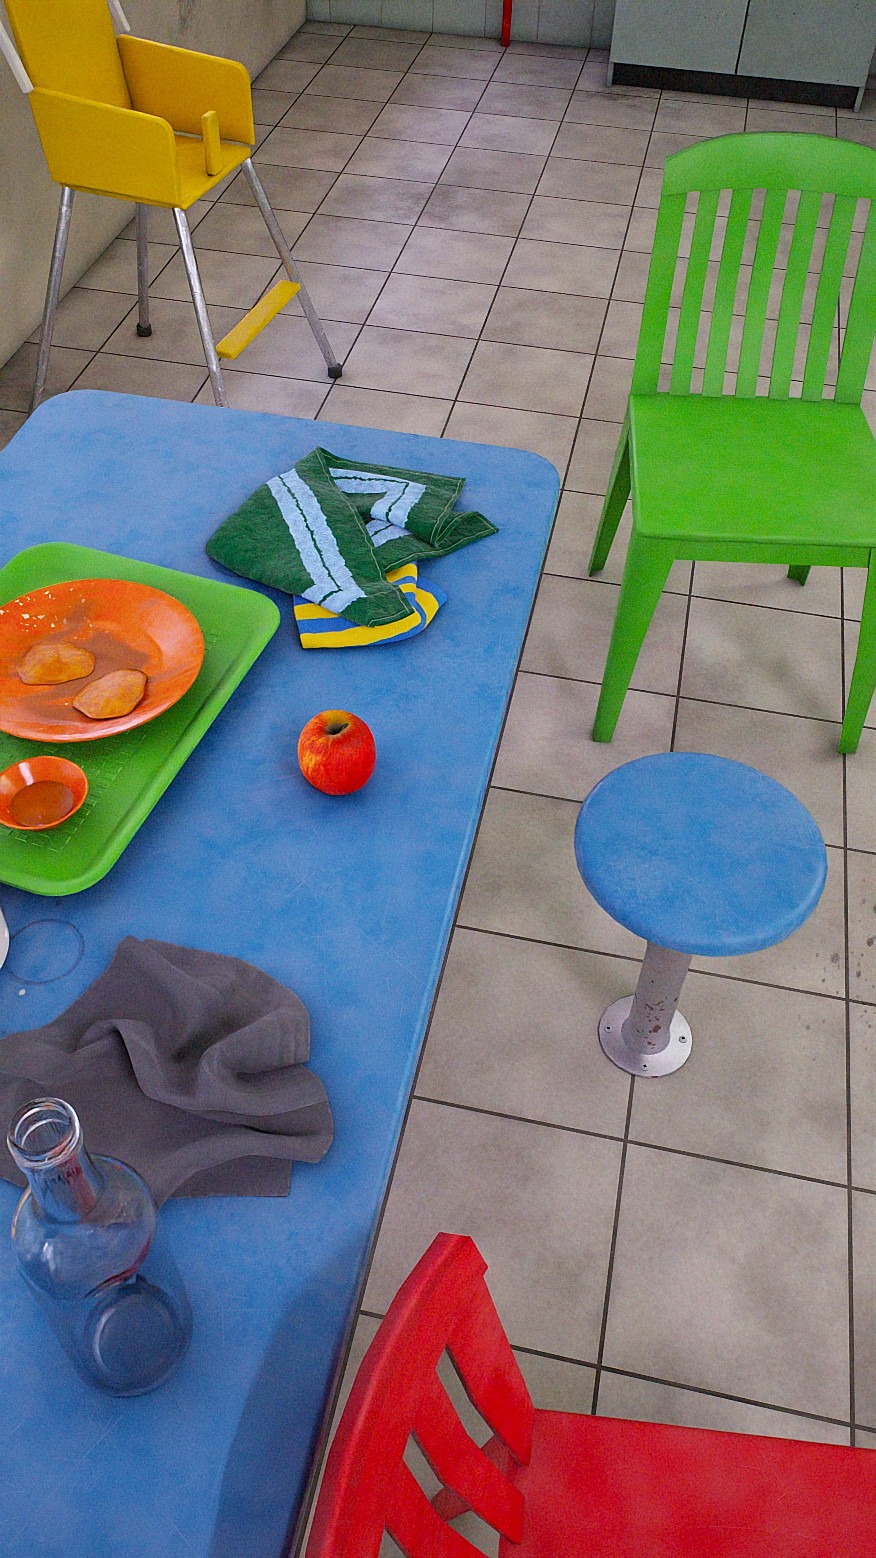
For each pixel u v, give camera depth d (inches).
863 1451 41.24
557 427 114.22
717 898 56.13
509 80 173.40
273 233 107.22
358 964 39.05
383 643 48.96
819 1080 69.81
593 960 74.87
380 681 47.76
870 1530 39.65
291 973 38.77
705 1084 69.47
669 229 79.51
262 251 136.53
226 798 43.57
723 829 58.98
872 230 79.33
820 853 57.96
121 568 50.80
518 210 145.15
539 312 128.77
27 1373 30.73
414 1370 29.48
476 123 162.62
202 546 53.13
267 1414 30.24
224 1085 34.25
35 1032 36.71
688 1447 41.15
